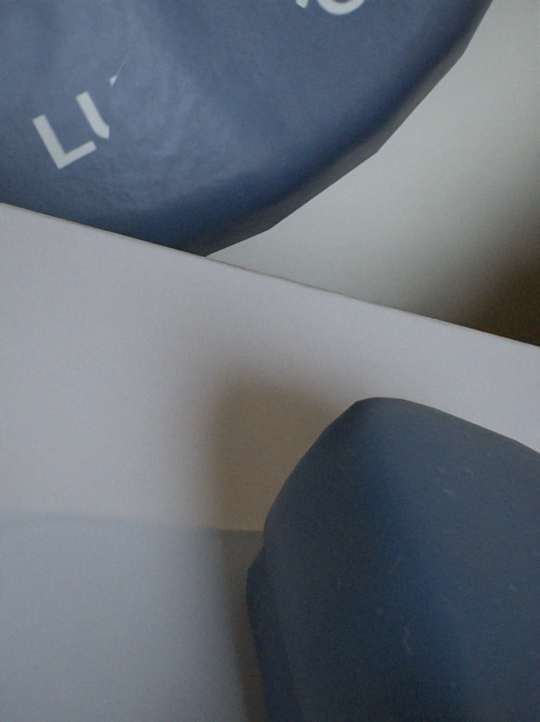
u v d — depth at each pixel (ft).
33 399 0.363
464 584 0.288
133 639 0.320
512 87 0.691
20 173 0.602
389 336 0.413
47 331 0.381
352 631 0.286
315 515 0.311
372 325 0.415
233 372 0.387
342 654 0.285
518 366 0.418
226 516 0.351
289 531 0.316
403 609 0.282
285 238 0.677
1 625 0.314
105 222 0.610
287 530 0.317
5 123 0.599
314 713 0.286
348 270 0.682
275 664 0.307
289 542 0.314
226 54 0.612
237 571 0.340
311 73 0.620
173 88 0.609
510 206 0.693
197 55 0.610
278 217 0.652
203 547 0.343
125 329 0.389
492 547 0.300
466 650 0.275
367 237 0.683
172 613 0.327
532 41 0.692
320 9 0.618
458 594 0.285
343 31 0.621
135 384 0.375
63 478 0.347
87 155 0.606
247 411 0.378
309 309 0.413
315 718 0.285
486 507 0.310
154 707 0.309
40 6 0.597
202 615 0.329
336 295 0.420
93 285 0.398
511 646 0.280
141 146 0.609
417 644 0.276
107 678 0.311
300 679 0.293
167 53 0.607
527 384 0.413
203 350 0.390
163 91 0.609
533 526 0.313
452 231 0.689
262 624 0.318
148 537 0.341
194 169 0.614
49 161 0.604
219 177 0.616
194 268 0.413
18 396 0.362
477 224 0.691
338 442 0.319
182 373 0.382
